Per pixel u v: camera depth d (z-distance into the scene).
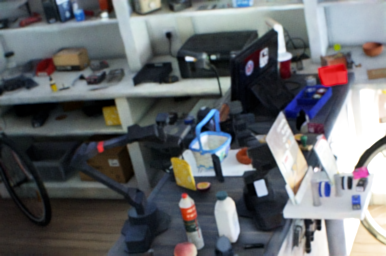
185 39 4.994
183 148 3.881
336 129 3.960
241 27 4.860
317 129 3.618
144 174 5.083
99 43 5.276
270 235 2.988
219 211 2.921
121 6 4.745
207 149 3.623
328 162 2.770
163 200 3.374
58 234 5.054
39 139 5.955
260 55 3.833
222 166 3.531
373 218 4.520
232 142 3.704
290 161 2.747
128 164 5.255
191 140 3.692
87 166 3.087
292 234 3.098
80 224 5.109
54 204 5.416
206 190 3.332
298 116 3.657
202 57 4.231
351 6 4.539
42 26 5.027
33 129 5.251
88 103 5.452
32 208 5.429
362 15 4.548
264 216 3.008
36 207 5.430
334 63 4.289
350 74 4.152
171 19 4.990
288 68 4.212
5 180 5.273
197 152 3.469
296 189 2.741
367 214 4.135
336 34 4.675
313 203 2.693
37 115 5.299
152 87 4.702
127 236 3.075
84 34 5.273
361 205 2.639
